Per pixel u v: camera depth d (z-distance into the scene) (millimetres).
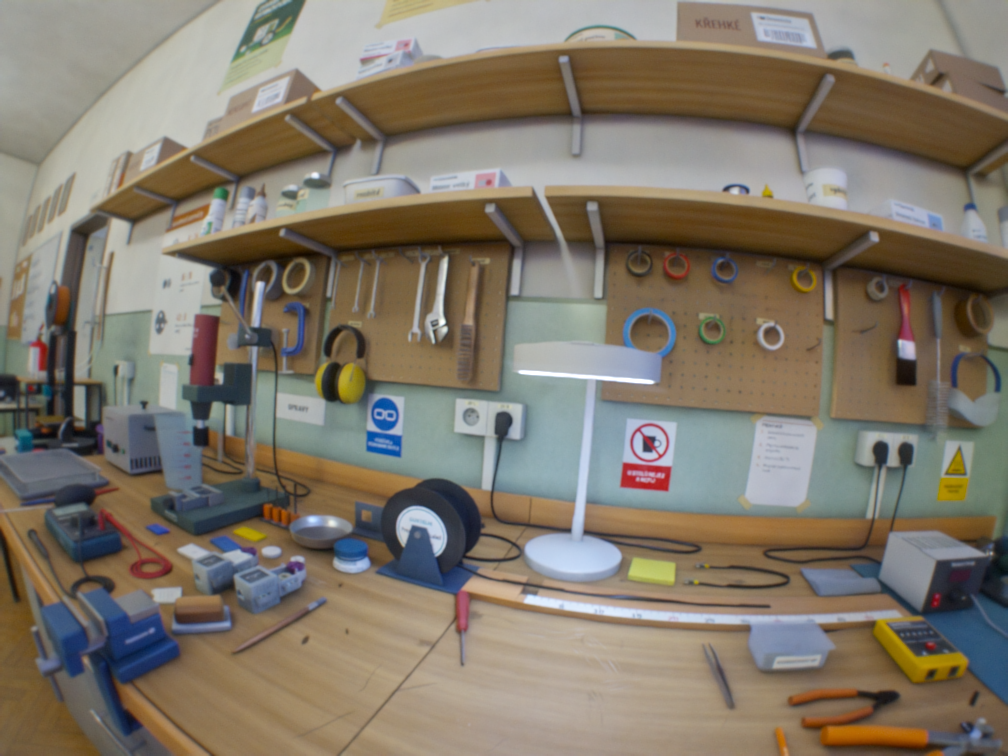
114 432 728
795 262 738
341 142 1020
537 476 896
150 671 236
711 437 807
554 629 461
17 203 2219
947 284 639
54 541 357
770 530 736
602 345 386
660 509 831
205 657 286
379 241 942
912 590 409
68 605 198
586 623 478
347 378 905
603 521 825
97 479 606
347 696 296
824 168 572
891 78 476
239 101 884
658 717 297
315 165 1071
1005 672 205
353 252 994
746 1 752
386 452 988
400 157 993
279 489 873
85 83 1594
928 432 667
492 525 838
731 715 286
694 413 816
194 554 472
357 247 992
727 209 599
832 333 738
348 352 991
